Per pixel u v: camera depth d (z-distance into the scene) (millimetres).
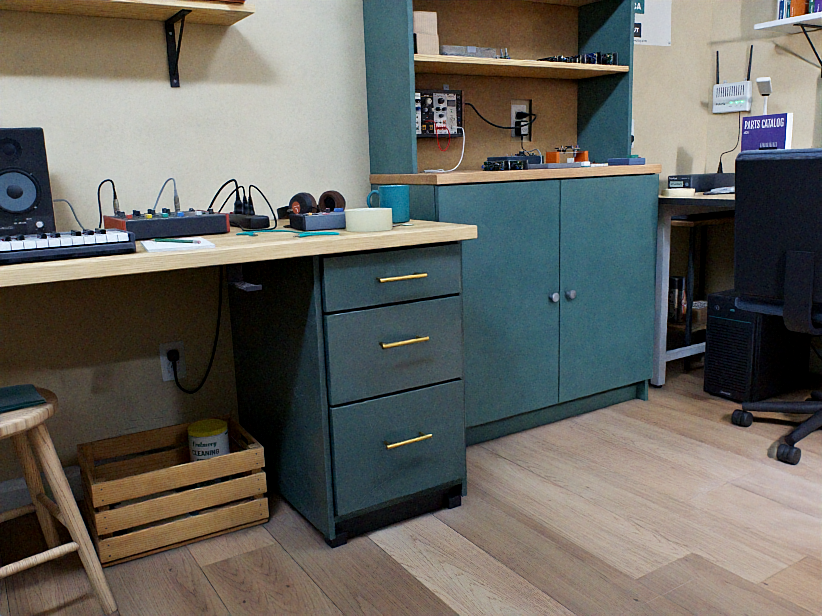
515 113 2662
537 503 1932
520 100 2671
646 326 2618
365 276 1643
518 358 2312
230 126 2121
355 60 2300
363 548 1735
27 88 1836
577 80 2776
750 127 2571
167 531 1738
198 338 2164
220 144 2114
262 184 2198
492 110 2585
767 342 2610
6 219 1609
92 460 1883
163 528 1732
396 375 1728
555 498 1957
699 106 3202
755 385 2608
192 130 2066
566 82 2748
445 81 2464
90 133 1927
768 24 2697
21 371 1924
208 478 1769
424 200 2119
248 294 1974
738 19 3058
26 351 1923
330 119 2284
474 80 2526
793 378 2750
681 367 3113
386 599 1530
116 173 1976
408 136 2147
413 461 1792
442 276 1756
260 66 2142
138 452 2113
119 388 2064
